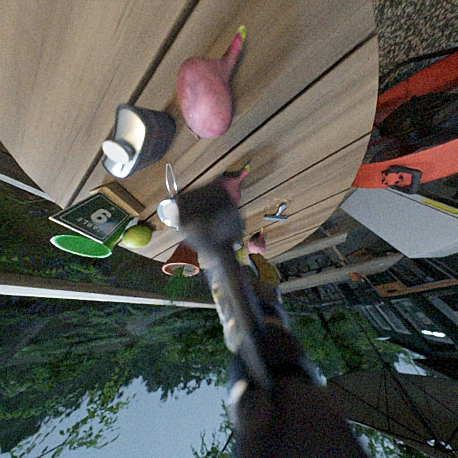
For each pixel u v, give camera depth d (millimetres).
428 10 581
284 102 170
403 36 631
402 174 554
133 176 227
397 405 1566
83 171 212
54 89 142
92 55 128
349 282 5661
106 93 148
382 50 658
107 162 130
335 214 1699
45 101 148
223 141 198
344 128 201
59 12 110
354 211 1384
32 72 132
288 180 268
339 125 197
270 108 173
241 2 115
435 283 1782
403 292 2050
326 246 1514
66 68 132
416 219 942
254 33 128
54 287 364
